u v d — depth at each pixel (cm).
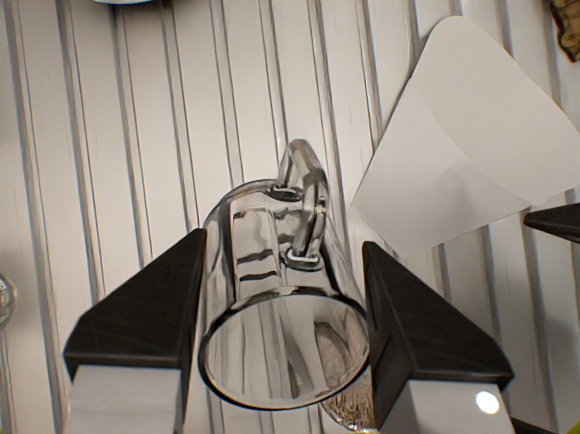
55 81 36.1
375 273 14.9
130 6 36.6
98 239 36.3
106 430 10.1
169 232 36.6
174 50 38.0
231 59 37.1
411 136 36.6
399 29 38.1
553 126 38.1
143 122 36.6
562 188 37.4
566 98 39.1
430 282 38.1
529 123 38.3
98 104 36.3
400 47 38.1
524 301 38.7
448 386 11.5
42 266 36.8
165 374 10.8
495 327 39.1
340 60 37.7
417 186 36.8
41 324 35.9
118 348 10.7
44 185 36.0
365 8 38.4
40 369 35.8
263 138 37.2
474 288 38.4
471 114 38.4
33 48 36.0
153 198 36.6
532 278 39.7
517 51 38.8
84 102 36.2
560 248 39.0
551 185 37.5
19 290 35.8
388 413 12.7
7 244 35.7
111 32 36.5
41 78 36.0
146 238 37.7
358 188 37.5
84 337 10.8
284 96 37.4
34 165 37.1
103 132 36.3
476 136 38.4
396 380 12.2
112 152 36.4
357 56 37.8
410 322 12.7
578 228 16.3
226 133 37.2
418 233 37.5
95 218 36.4
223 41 38.3
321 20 37.7
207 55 37.0
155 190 36.6
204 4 37.0
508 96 38.7
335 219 38.8
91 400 10.1
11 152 35.8
